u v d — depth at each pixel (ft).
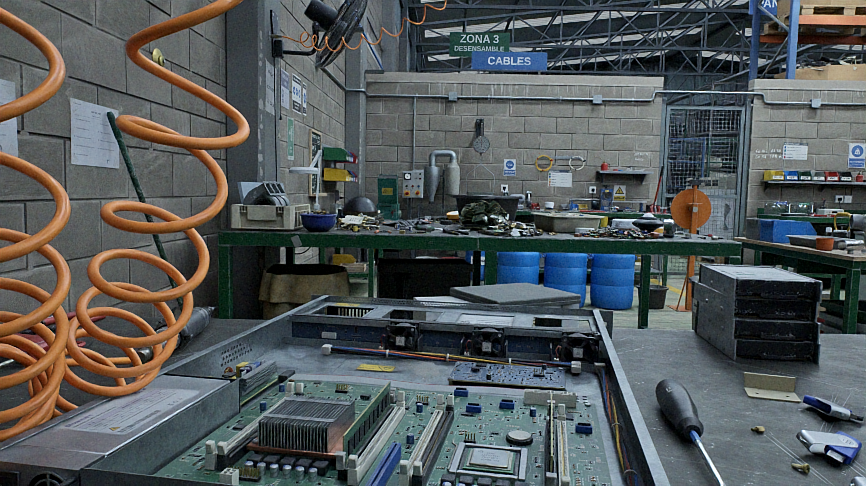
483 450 1.623
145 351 2.400
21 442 1.408
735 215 26.079
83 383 1.667
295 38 16.457
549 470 1.427
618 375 2.004
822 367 2.673
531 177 25.961
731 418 2.037
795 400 2.209
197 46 10.045
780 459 1.727
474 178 26.013
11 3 5.761
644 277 12.839
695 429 1.808
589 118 25.724
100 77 7.258
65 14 6.607
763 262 12.872
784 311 2.753
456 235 9.090
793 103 25.431
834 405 2.027
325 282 9.307
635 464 1.668
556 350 2.548
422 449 1.606
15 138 5.840
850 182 25.101
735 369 2.614
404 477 1.436
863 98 25.464
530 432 1.807
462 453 1.635
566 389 2.278
